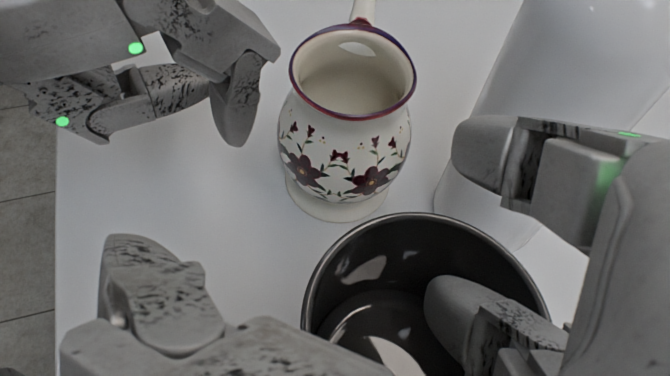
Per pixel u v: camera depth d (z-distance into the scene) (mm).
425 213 195
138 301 67
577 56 163
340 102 301
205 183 301
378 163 244
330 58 257
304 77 252
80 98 194
